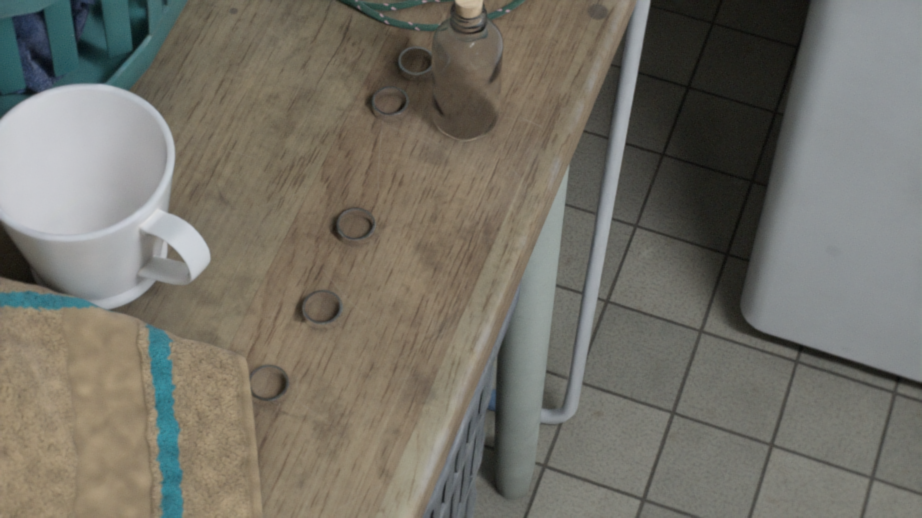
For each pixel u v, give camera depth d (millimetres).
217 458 963
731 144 2083
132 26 1139
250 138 1095
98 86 1007
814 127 1632
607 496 1830
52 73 1102
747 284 1864
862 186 1668
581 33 1144
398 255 1047
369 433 982
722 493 1832
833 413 1885
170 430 971
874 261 1741
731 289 1971
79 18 1118
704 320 1949
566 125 1102
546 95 1115
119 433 970
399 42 1138
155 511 949
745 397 1895
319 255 1047
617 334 1938
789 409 1888
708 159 2071
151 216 970
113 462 963
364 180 1078
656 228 2016
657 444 1863
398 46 1137
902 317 1789
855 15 1515
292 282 1036
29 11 965
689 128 2096
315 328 1018
